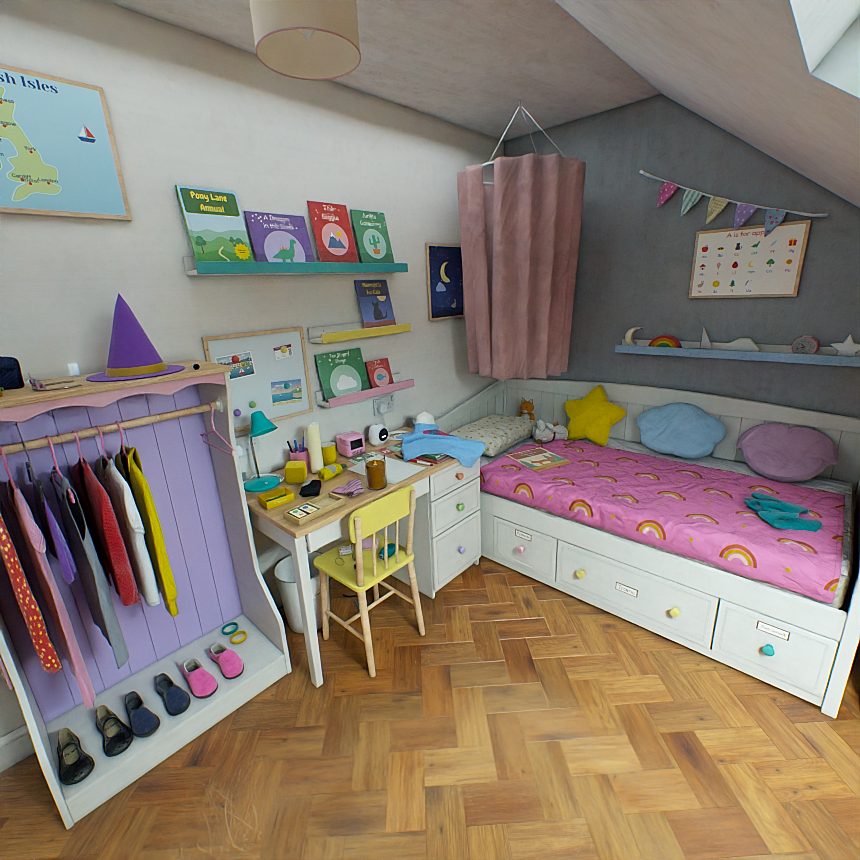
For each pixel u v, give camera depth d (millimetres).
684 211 2256
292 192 1880
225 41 1590
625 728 1516
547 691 1667
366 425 2400
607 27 1332
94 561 1265
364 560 1841
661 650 1826
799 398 2151
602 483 2130
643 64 1623
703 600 1721
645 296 2504
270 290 1881
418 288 2513
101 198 1410
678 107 2194
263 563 2078
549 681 1708
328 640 1961
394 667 1805
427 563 2149
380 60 1772
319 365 2096
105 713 1530
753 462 2147
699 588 1722
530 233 2108
